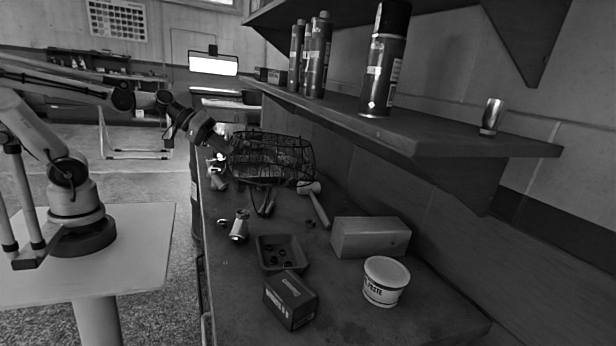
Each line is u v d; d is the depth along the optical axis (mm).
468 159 553
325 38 738
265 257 750
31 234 560
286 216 980
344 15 963
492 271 646
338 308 622
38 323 1455
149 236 833
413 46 850
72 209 696
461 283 722
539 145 482
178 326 1534
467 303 684
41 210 892
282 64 2016
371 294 643
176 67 5668
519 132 585
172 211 981
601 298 474
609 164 461
